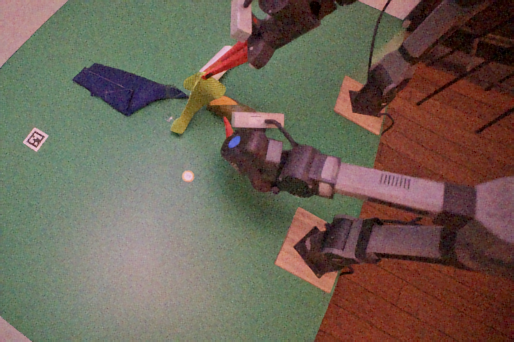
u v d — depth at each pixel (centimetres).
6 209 69.0
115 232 67.5
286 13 38.4
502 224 26.6
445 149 154.6
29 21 86.0
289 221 68.5
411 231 40.8
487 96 169.0
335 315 122.8
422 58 58.8
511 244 25.9
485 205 27.8
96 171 72.8
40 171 72.7
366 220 49.1
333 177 37.2
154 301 62.0
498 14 162.2
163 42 88.2
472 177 148.0
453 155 153.2
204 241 66.9
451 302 124.1
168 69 84.3
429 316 121.9
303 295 62.2
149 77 83.2
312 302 61.6
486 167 150.4
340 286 127.6
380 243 44.2
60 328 59.5
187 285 63.3
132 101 79.5
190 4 95.0
